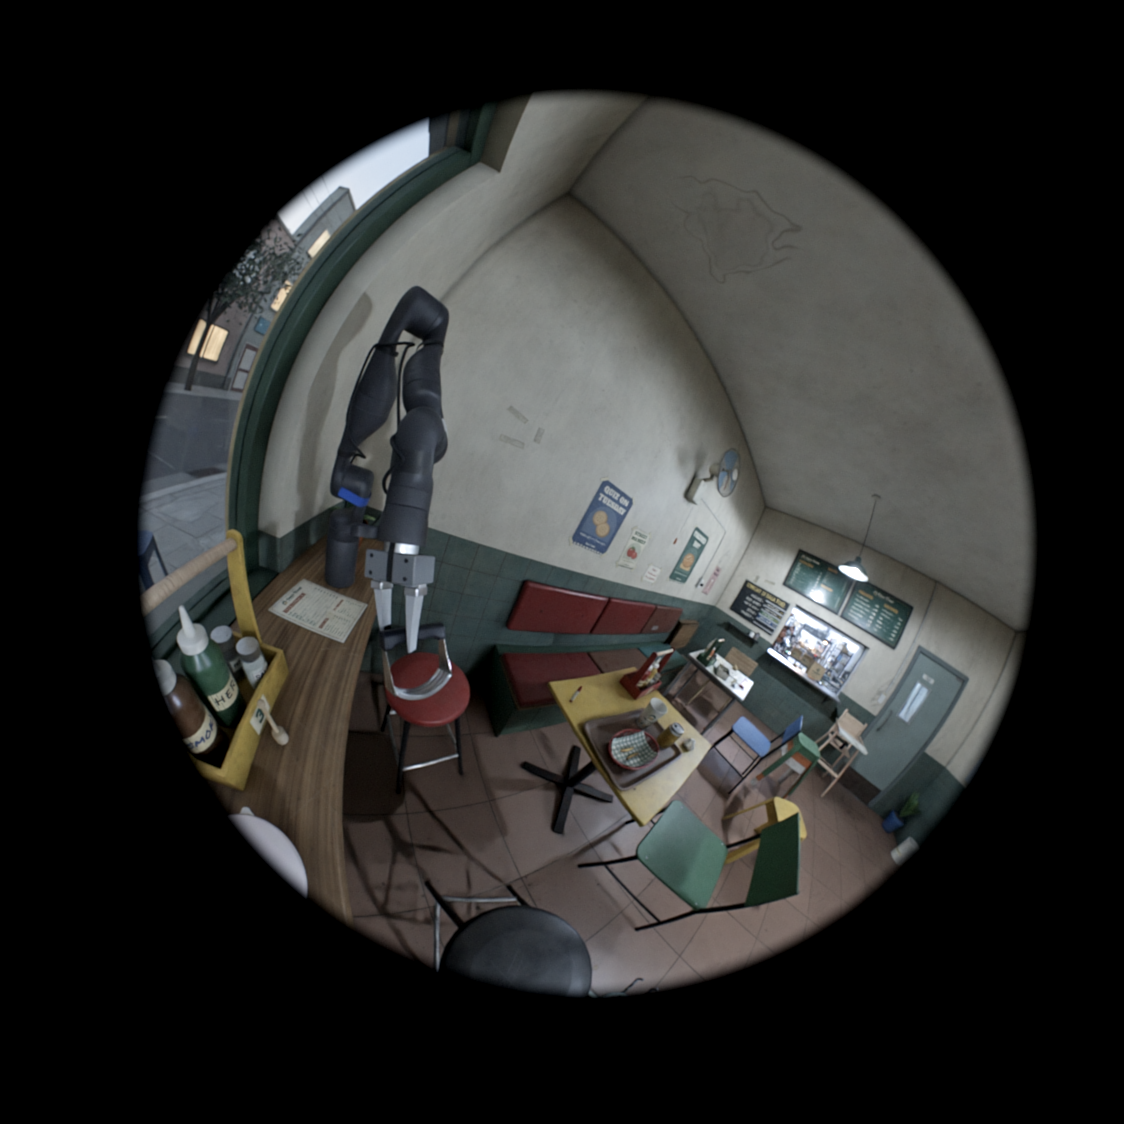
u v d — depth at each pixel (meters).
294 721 0.104
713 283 0.658
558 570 1.304
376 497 0.662
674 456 1.450
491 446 0.852
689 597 2.521
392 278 0.197
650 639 2.400
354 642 0.304
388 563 0.227
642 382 1.086
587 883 0.326
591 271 0.655
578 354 0.854
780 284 0.442
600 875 0.373
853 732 1.002
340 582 0.377
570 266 0.605
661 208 0.339
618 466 1.238
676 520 1.742
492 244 0.403
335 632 0.283
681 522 1.793
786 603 2.455
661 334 0.999
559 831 0.561
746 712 2.250
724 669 1.587
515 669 1.087
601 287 0.722
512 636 1.313
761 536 3.024
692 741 0.673
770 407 1.319
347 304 0.154
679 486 1.601
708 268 0.581
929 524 0.631
